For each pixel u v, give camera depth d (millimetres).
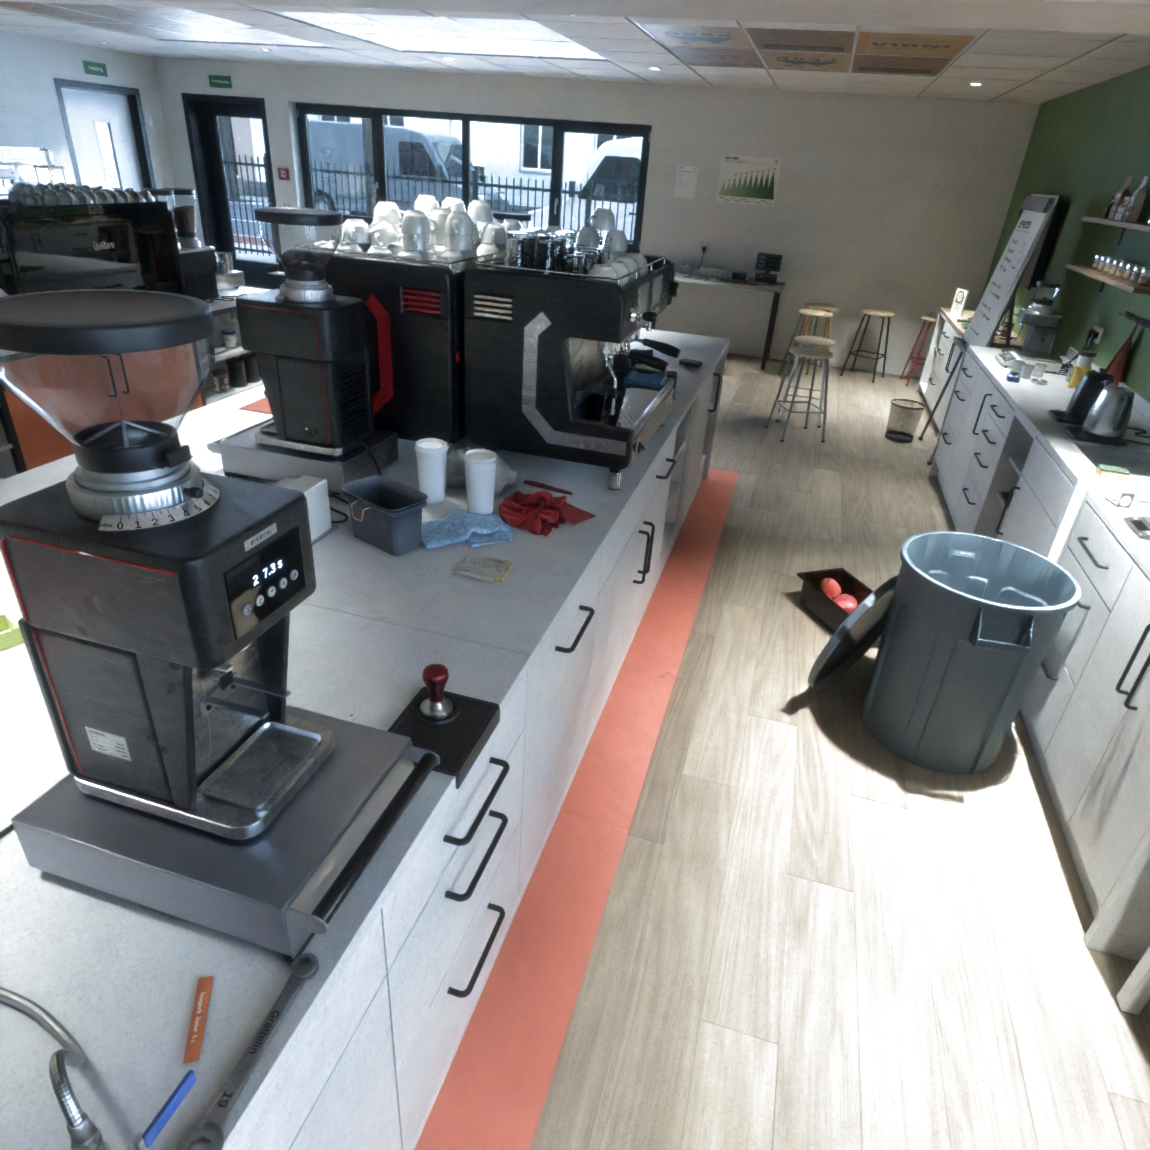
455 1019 1554
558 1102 1645
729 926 2056
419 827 1139
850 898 2163
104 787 991
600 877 2168
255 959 940
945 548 2771
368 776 1080
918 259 7589
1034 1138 1646
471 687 1445
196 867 928
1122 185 4517
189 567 771
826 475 5224
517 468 2468
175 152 9306
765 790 2518
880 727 2748
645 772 2555
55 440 3643
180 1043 847
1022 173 6944
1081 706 2379
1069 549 2711
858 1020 1850
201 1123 774
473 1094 1647
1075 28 1531
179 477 863
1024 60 4620
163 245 4102
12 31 7287
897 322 7892
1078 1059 1803
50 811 988
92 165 8512
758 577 3840
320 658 1493
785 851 2297
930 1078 1742
